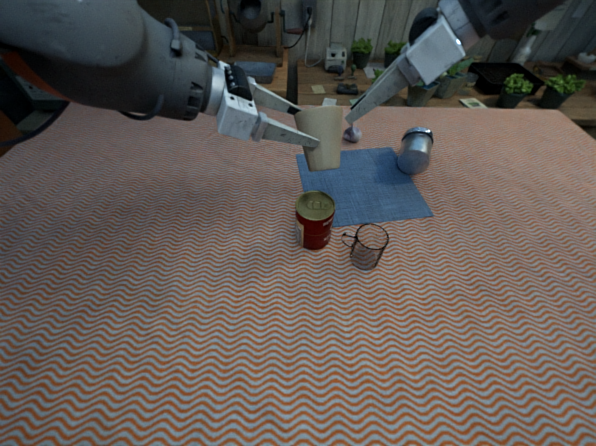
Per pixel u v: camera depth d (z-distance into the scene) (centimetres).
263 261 56.6
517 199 69.7
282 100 45.1
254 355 44.8
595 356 45.5
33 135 34.1
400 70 31.9
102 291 51.7
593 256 58.6
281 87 116.6
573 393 41.9
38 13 20.8
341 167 76.9
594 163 80.1
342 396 41.2
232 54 132.8
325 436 38.1
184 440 37.6
